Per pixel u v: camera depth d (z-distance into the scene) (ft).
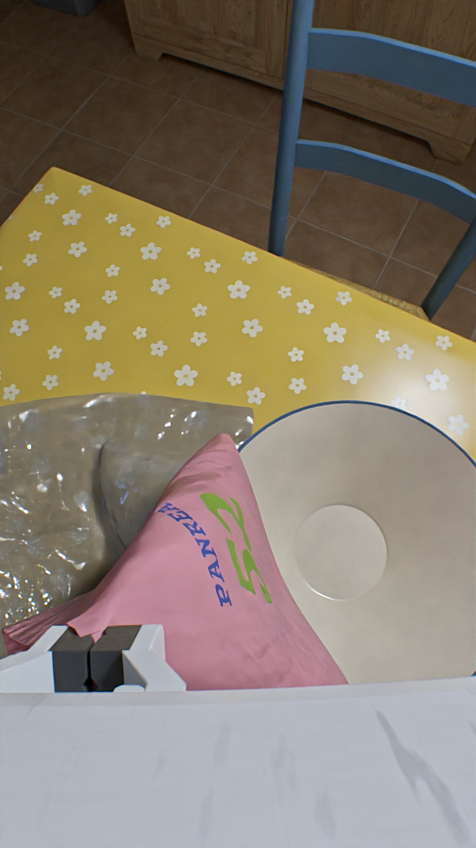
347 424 1.396
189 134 5.354
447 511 1.349
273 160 5.174
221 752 0.183
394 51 1.804
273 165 5.151
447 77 1.807
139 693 0.234
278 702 0.216
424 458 1.368
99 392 1.711
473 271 4.623
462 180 4.994
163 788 0.165
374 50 1.833
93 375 1.734
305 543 1.488
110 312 1.815
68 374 1.740
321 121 5.341
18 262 1.911
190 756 0.182
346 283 2.938
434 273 4.632
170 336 1.771
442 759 0.171
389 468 1.425
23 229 1.965
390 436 1.388
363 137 5.239
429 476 1.372
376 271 4.662
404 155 5.133
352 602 1.416
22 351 1.779
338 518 1.508
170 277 1.854
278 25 4.631
